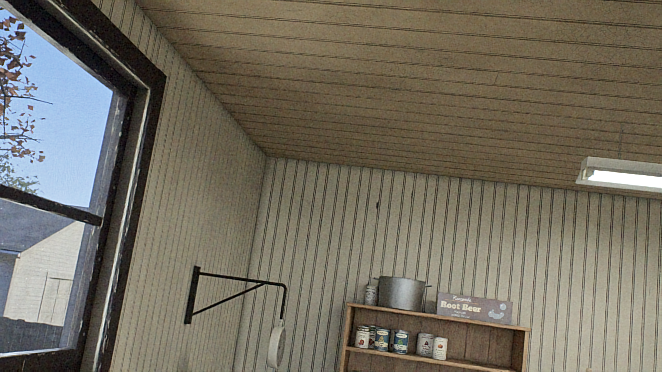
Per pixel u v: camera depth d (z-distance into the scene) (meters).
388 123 2.954
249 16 2.024
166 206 2.495
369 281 3.796
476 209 3.807
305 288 3.832
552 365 3.586
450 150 3.266
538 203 3.772
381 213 3.868
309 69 2.413
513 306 3.673
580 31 1.814
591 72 2.080
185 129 2.599
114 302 2.109
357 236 3.857
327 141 3.436
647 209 3.695
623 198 3.723
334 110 2.871
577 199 3.750
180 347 2.840
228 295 3.518
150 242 2.381
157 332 2.552
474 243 3.769
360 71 2.359
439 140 3.113
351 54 2.212
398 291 3.467
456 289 3.728
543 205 3.766
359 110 2.820
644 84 2.119
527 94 2.352
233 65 2.485
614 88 2.185
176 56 2.423
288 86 2.634
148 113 2.218
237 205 3.491
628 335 3.570
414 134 3.070
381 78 2.399
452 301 3.485
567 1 1.664
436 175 3.876
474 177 3.790
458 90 2.410
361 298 3.781
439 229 3.809
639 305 3.595
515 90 2.329
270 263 3.887
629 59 1.947
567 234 3.717
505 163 3.370
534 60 2.050
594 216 3.719
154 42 2.218
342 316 3.774
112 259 2.127
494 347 3.621
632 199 3.714
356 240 3.853
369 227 3.859
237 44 2.267
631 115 2.410
